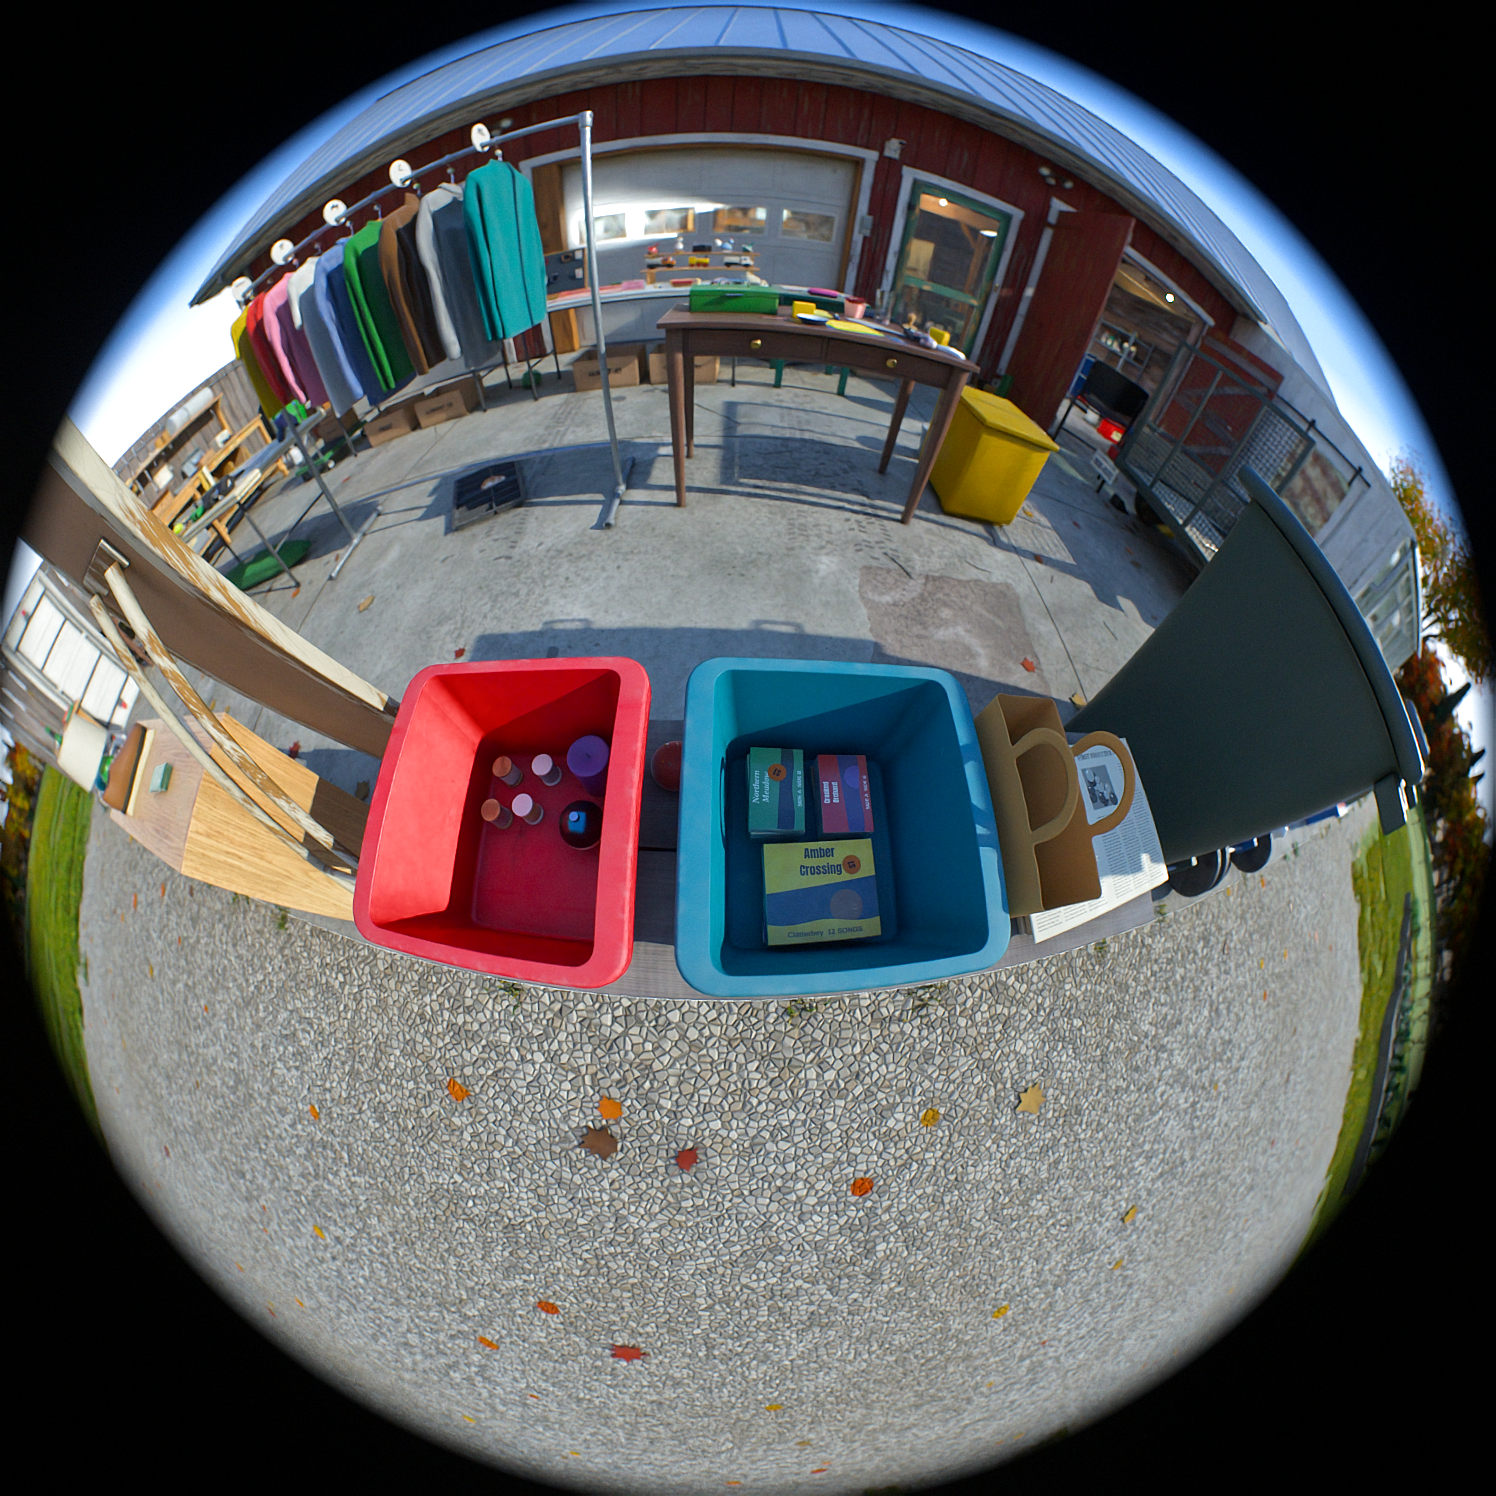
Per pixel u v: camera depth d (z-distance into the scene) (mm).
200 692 1080
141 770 307
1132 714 797
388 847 362
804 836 584
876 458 1870
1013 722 504
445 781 478
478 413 2182
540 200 1279
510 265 621
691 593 1339
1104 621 1491
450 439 1992
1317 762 263
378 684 1143
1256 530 332
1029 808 493
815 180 1392
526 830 562
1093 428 3431
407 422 2072
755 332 918
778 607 1331
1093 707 953
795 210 1715
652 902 538
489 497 1561
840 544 1498
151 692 179
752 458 1766
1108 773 613
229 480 675
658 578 1365
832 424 2035
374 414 2669
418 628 1251
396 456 1969
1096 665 1357
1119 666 1375
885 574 1442
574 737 570
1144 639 1487
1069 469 2327
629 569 1381
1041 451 1252
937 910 444
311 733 1045
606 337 2891
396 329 641
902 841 547
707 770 407
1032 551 1645
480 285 577
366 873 332
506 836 556
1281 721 351
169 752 345
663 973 499
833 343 939
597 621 1274
